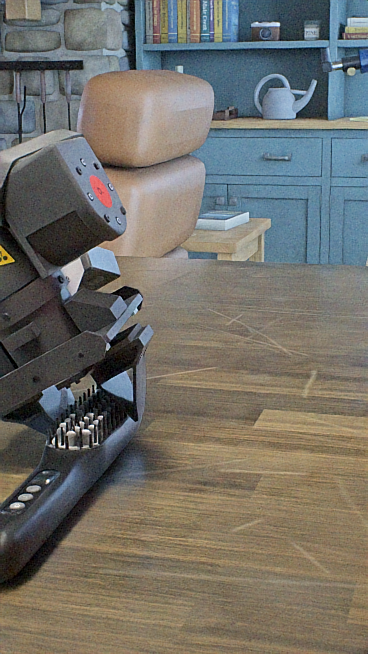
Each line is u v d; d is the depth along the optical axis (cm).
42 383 65.0
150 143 214.6
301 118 461.6
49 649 47.1
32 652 46.9
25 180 62.2
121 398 68.1
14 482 66.1
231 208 455.5
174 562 55.2
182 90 228.7
